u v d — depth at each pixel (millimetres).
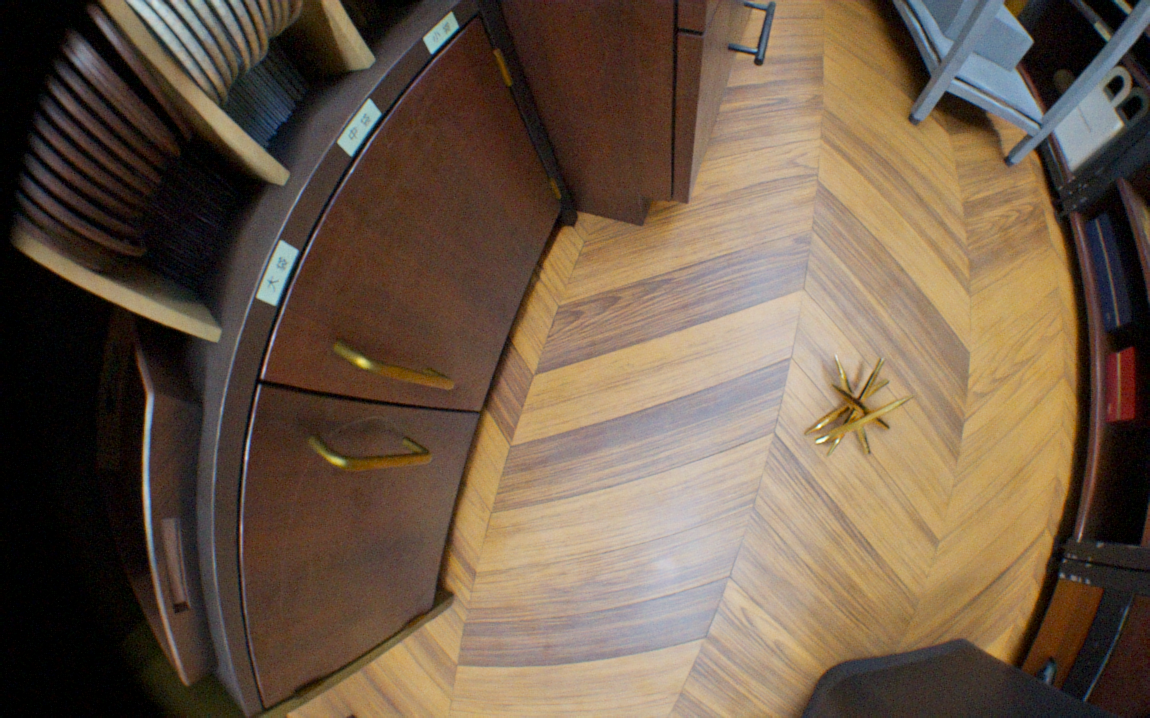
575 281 469
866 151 543
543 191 380
